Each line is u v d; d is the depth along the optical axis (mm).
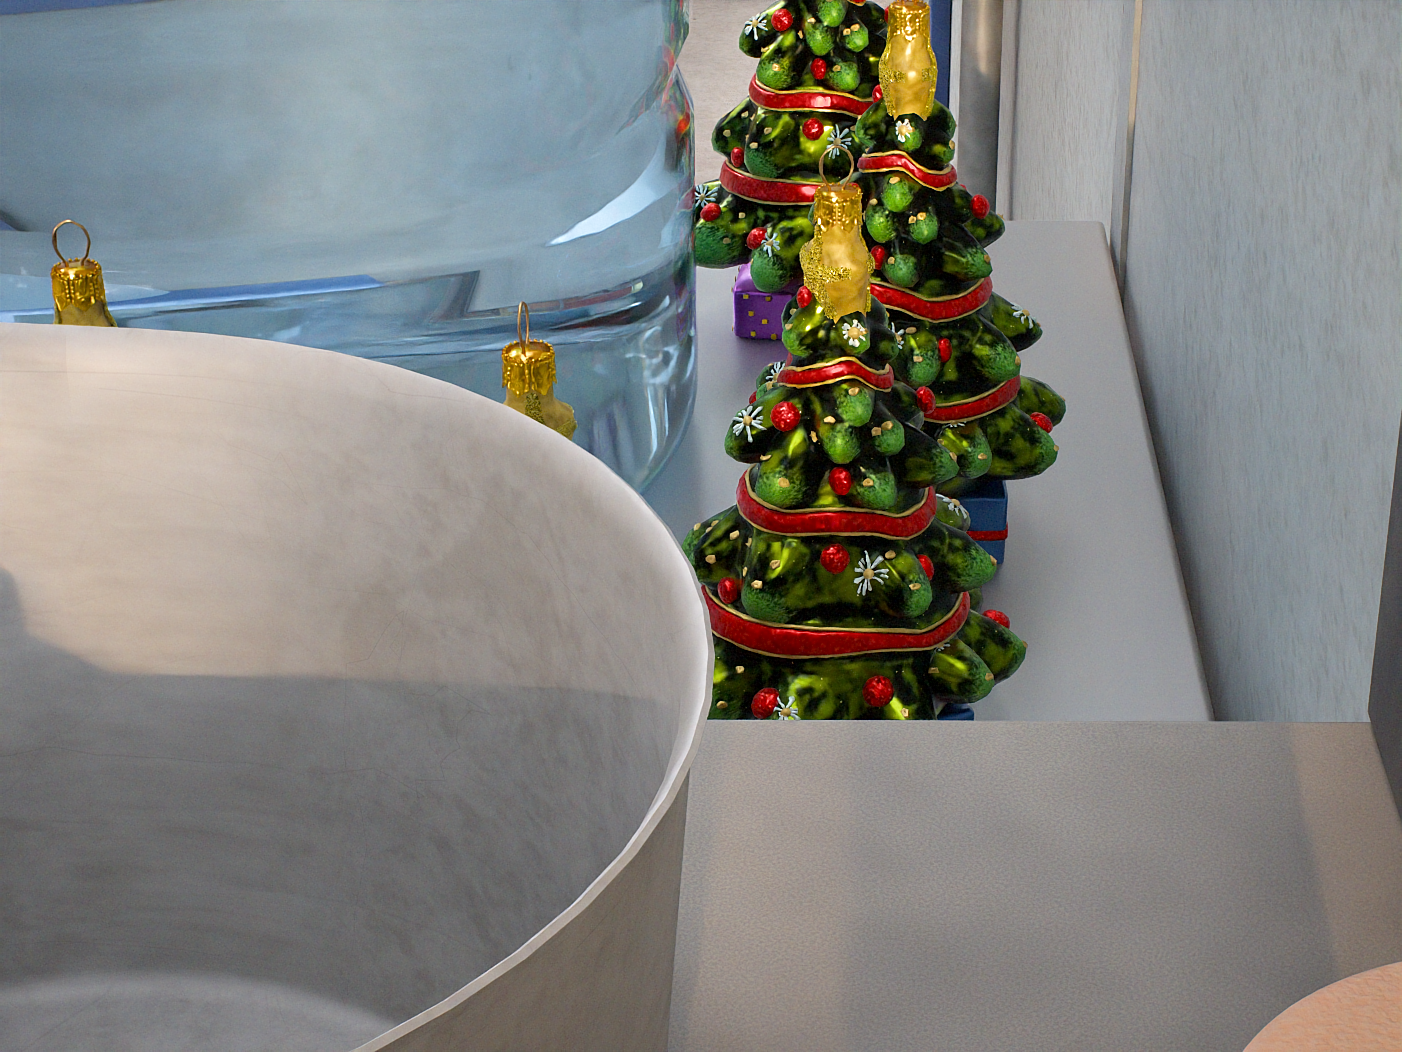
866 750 490
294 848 420
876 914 451
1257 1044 151
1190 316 836
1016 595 807
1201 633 812
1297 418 658
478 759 395
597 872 376
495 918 402
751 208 918
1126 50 977
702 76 2881
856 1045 424
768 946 445
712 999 434
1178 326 861
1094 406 904
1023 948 443
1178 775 483
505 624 382
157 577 407
